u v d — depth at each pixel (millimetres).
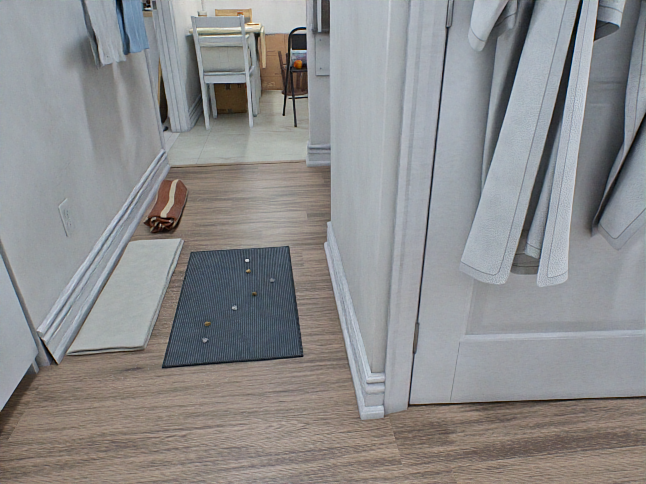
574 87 749
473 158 973
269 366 1463
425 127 926
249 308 1724
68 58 1741
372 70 997
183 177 2976
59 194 1609
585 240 1079
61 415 1302
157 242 2157
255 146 3557
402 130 918
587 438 1216
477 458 1167
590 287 1142
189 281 1891
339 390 1372
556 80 752
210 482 1118
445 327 1182
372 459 1168
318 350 1526
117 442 1221
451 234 1056
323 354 1509
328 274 1935
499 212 870
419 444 1205
